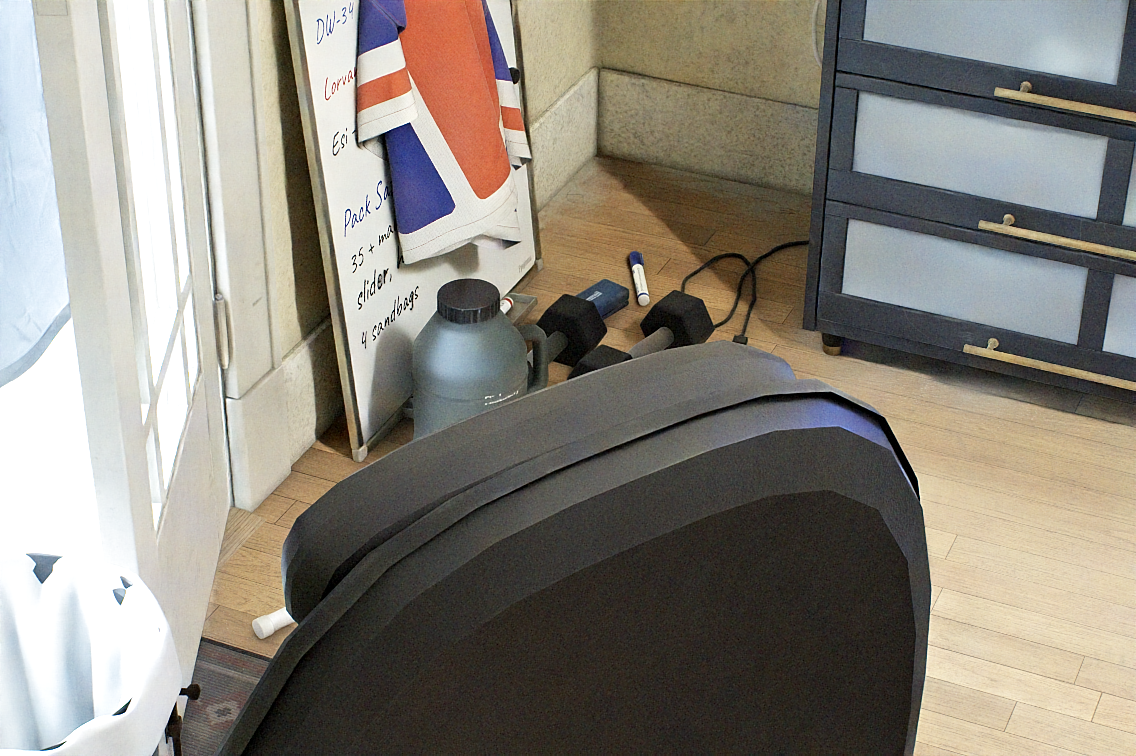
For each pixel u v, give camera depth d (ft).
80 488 9.240
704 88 11.809
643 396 3.085
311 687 2.796
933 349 10.133
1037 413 10.068
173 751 7.990
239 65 8.485
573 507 2.875
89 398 6.939
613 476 2.912
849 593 3.357
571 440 3.002
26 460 8.841
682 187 11.909
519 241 10.132
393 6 9.033
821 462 3.129
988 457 9.766
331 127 9.074
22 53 6.892
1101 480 9.624
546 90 11.528
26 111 6.953
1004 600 8.908
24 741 7.353
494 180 9.538
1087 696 8.415
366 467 2.955
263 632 8.622
